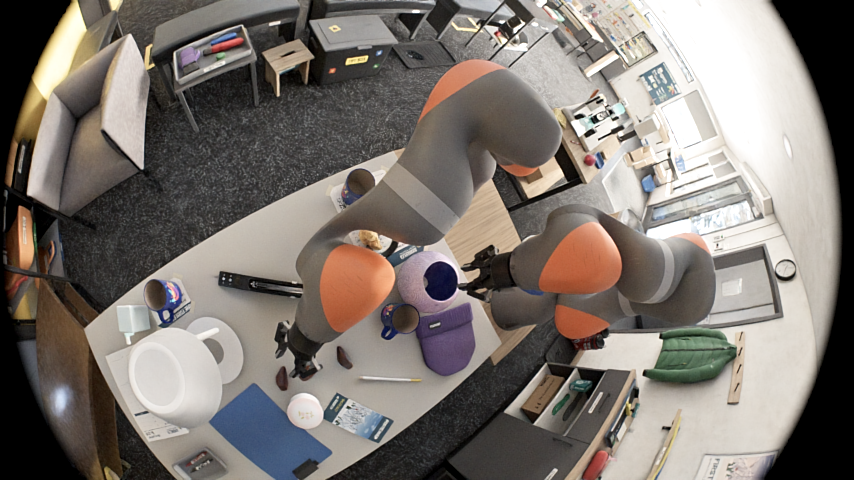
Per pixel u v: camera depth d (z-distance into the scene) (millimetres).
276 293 613
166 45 686
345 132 1607
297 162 1435
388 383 706
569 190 2585
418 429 1395
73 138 374
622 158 3801
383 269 402
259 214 650
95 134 470
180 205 1068
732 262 1404
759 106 637
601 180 3076
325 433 587
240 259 604
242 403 508
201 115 1182
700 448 482
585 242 350
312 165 1473
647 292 358
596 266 331
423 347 760
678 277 343
